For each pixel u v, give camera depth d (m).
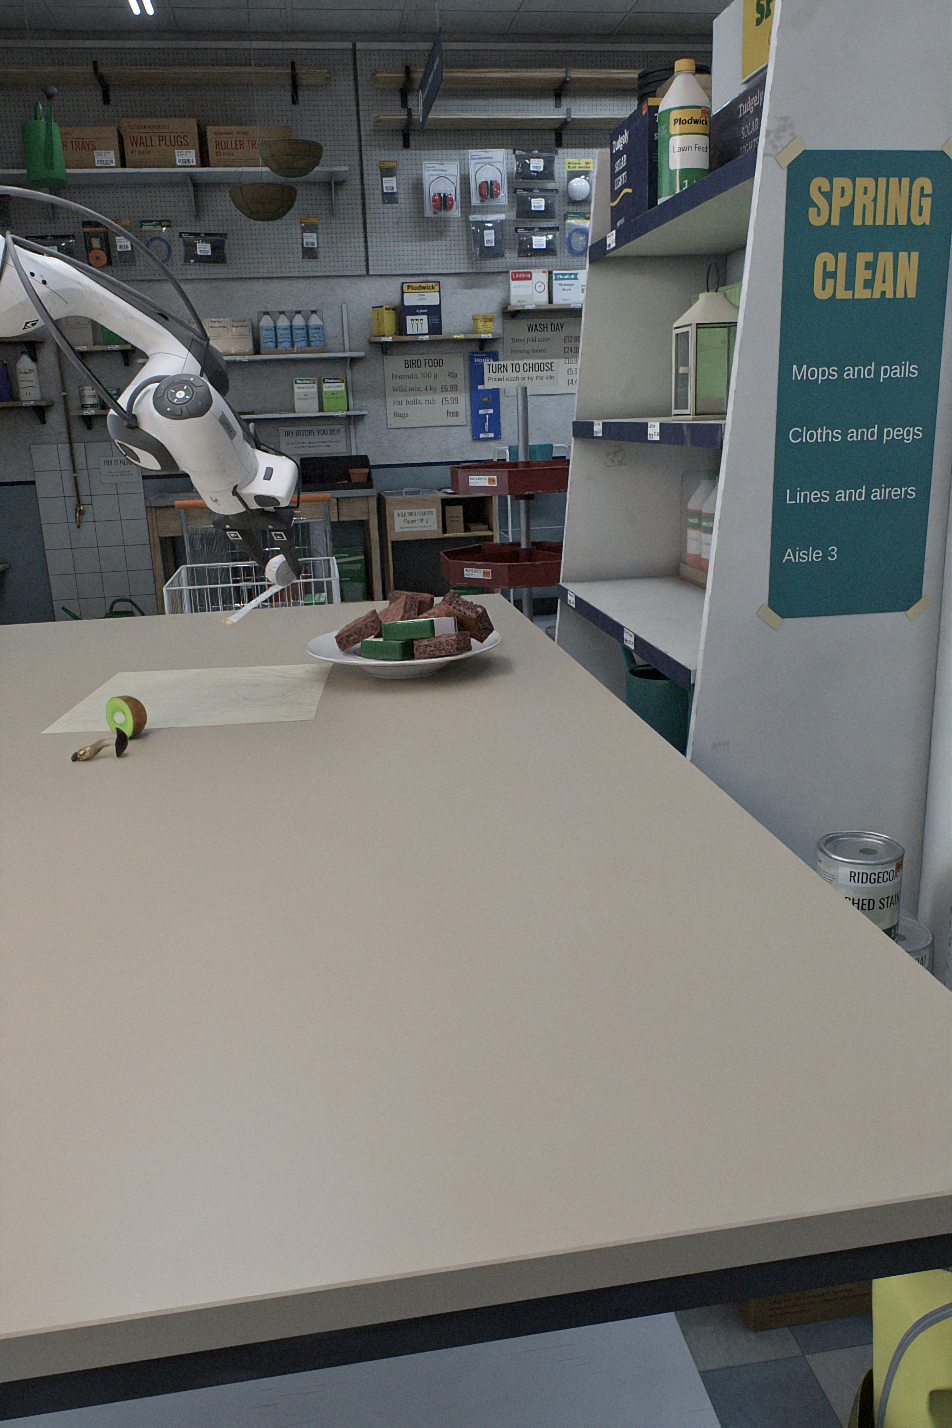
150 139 5.670
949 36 1.409
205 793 1.174
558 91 6.109
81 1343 0.490
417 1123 0.615
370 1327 0.525
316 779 1.204
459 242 6.285
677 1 5.668
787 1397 1.448
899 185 1.448
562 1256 0.519
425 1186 0.565
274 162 4.992
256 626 2.103
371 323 6.346
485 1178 0.569
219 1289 0.504
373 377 6.427
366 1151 0.594
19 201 5.892
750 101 1.881
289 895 0.915
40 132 5.009
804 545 1.560
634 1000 0.733
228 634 2.036
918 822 1.709
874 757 1.667
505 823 1.055
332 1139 0.605
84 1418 1.199
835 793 1.673
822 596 1.584
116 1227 0.545
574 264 6.413
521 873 0.940
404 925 0.853
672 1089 0.637
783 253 1.448
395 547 6.707
